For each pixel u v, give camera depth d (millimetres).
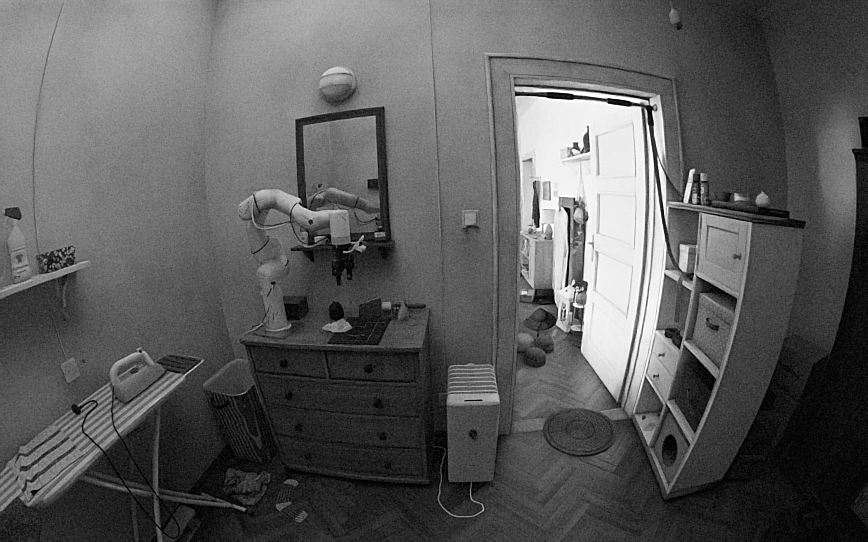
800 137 1094
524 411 2121
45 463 343
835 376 615
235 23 1430
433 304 1747
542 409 2116
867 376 381
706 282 1182
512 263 1648
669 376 1376
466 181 1590
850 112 527
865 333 447
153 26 950
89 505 544
